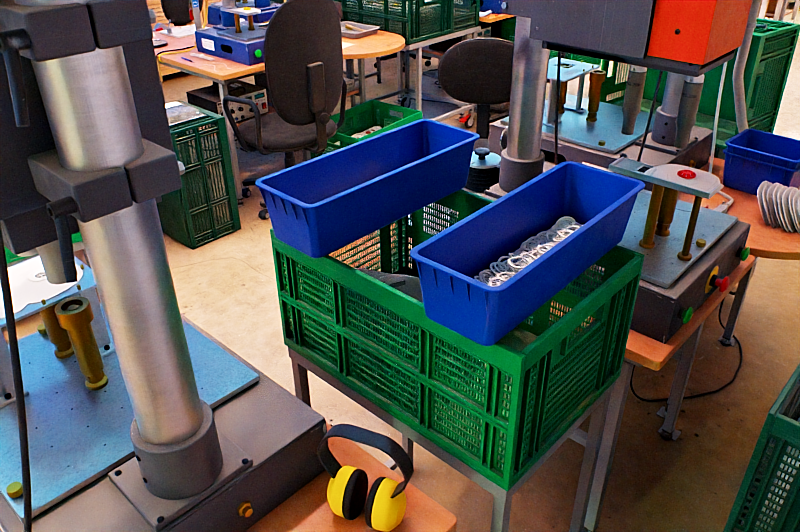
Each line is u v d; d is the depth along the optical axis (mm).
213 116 3145
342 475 1062
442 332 1082
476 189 2103
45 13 607
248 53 3347
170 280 841
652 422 2237
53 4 627
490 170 2079
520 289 982
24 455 800
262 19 4015
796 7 6960
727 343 2574
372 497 1032
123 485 992
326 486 1155
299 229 1206
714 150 2205
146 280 801
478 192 2108
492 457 1129
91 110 684
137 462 1030
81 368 1145
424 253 1025
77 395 1159
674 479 2030
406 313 1128
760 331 2655
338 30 3278
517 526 1895
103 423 1100
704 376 2430
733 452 2118
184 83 5739
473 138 1410
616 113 2396
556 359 1106
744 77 2509
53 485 990
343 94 3546
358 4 4089
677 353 2013
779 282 2958
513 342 1459
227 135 3485
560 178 1287
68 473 1010
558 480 2034
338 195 1179
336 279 1235
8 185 751
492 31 5157
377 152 1435
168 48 3729
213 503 997
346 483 1125
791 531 1065
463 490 2007
